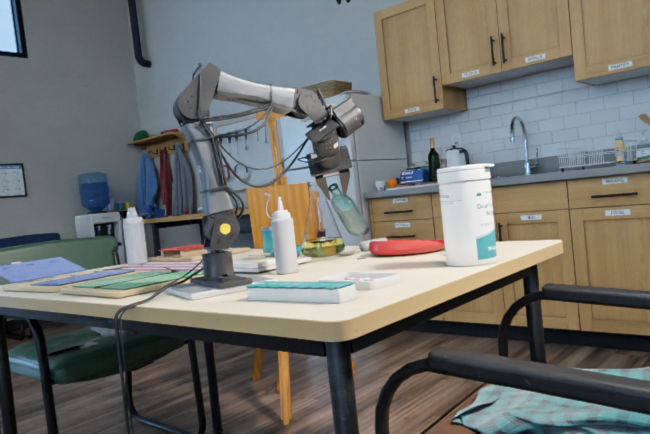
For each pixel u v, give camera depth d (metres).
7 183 5.328
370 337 0.937
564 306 3.007
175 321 1.047
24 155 5.460
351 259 1.530
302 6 4.715
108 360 2.012
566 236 2.958
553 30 3.163
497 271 1.167
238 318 0.931
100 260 2.541
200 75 1.190
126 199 6.212
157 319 1.084
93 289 1.360
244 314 0.923
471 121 3.845
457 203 1.178
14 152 5.396
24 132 5.473
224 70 5.408
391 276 1.054
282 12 4.864
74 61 5.874
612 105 3.288
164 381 3.187
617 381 0.734
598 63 3.034
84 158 5.891
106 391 3.122
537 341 1.454
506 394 1.169
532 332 1.458
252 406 2.644
